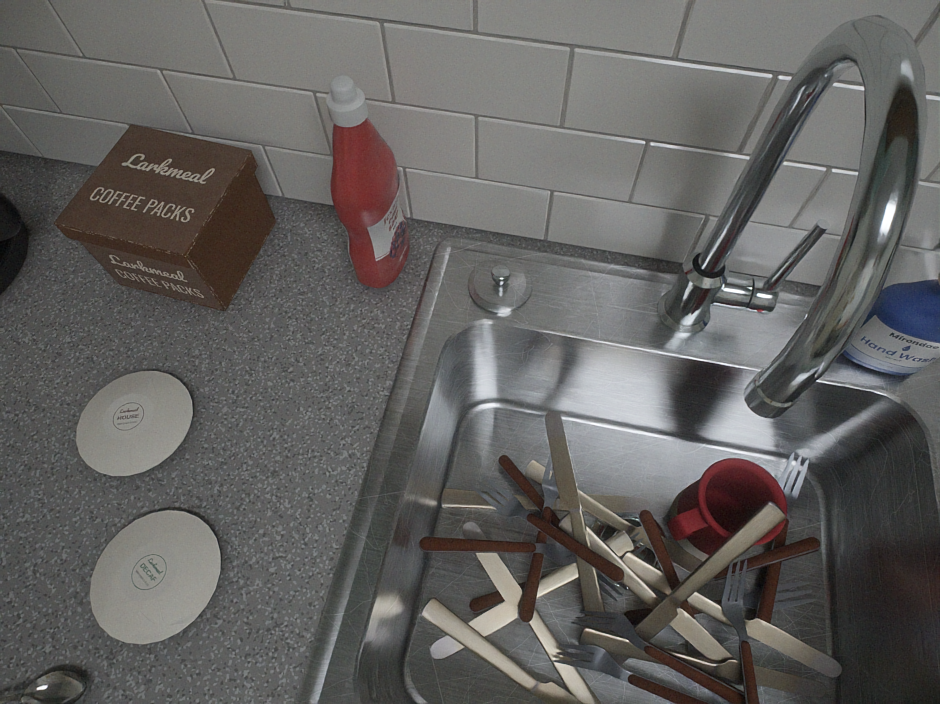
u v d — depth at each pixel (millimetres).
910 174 253
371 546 516
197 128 630
